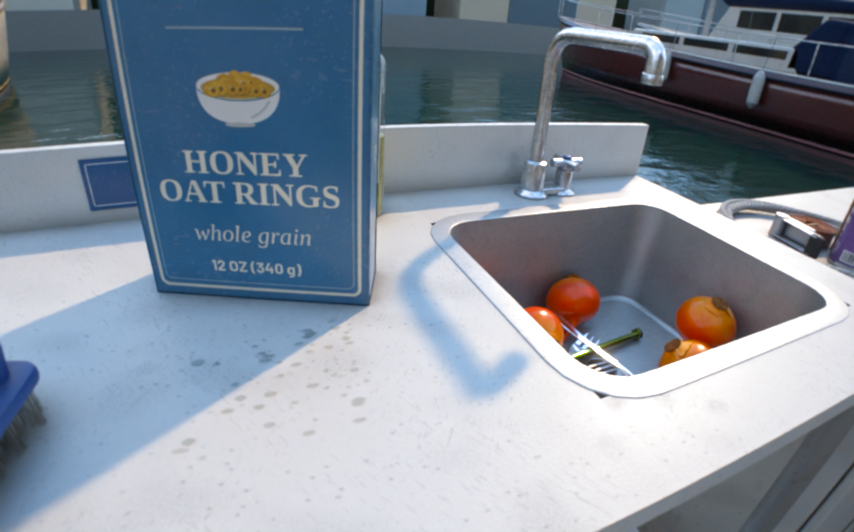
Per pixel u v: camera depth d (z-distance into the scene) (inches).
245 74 12.10
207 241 14.51
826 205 40.03
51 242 18.01
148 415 10.76
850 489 23.58
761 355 14.36
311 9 11.36
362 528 8.78
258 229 14.31
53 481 8.90
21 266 16.20
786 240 30.98
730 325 20.96
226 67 12.00
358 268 14.99
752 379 13.29
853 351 14.75
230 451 10.11
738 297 22.00
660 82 17.20
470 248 23.05
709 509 32.54
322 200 13.87
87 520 8.27
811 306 18.64
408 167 24.73
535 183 25.42
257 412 11.21
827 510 24.72
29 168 17.76
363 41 11.77
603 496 9.68
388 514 9.09
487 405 12.00
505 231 23.47
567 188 26.62
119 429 10.29
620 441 11.07
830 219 33.82
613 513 9.31
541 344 14.30
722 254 22.69
